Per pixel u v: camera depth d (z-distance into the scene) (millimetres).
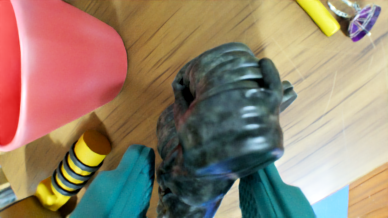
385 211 698
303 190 131
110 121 181
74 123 201
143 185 64
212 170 51
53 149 225
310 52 117
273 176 71
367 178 712
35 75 77
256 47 128
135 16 156
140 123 170
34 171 258
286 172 134
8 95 130
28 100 77
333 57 112
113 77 145
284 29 120
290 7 116
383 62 100
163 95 158
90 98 127
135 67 163
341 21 106
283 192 61
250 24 127
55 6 93
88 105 131
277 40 123
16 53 135
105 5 165
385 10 95
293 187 64
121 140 180
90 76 118
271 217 52
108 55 134
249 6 125
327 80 116
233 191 150
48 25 83
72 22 102
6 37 123
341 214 759
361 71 106
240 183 96
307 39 116
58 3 98
